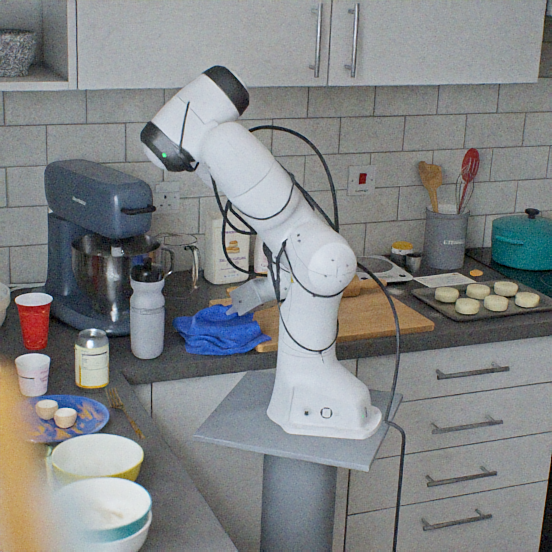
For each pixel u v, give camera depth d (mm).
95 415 2007
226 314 2419
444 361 2612
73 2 2273
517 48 2716
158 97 2736
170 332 2470
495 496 2807
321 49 2517
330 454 1951
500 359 2675
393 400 2190
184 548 1611
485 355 2653
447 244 3003
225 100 1903
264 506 2144
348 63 2553
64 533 130
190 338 2364
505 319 2650
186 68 2408
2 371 2217
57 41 2398
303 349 2013
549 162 3253
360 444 1994
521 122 3172
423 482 2702
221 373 2343
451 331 2553
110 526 1600
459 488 2753
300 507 2093
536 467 2831
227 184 1882
